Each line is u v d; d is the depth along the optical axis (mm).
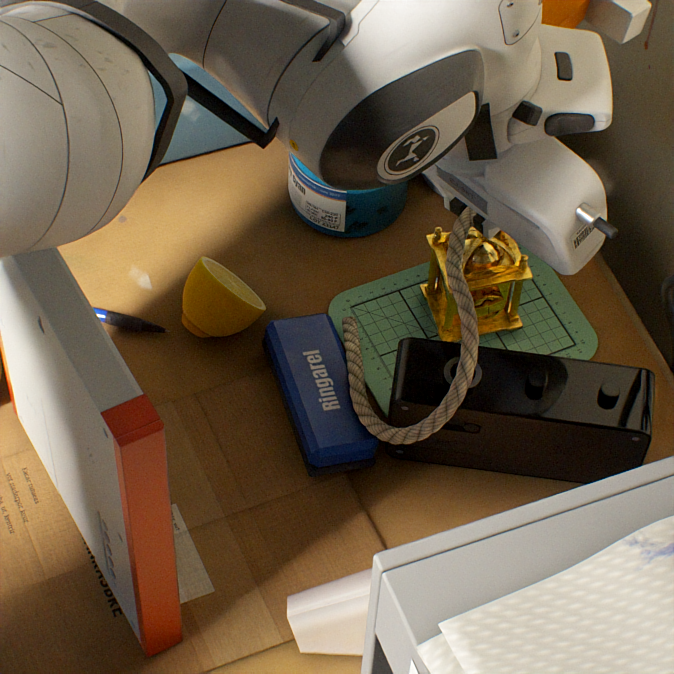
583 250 1108
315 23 938
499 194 1082
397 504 1212
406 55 923
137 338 1289
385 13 922
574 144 1452
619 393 1159
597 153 1413
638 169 1347
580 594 759
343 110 922
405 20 919
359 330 1298
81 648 1132
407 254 1347
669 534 769
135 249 1340
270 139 964
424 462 1229
